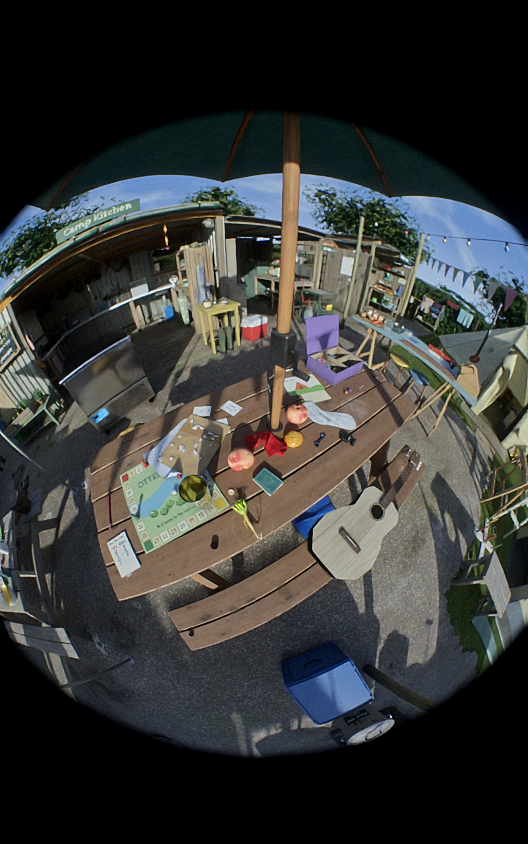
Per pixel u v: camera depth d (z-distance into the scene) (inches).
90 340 122.45
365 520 29.47
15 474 45.80
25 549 25.16
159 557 18.93
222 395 36.82
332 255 126.05
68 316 88.36
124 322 136.01
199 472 26.46
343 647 24.09
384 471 39.19
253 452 29.06
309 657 22.16
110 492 23.91
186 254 70.15
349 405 35.61
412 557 38.14
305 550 29.86
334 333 41.71
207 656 23.31
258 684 17.29
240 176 13.06
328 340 41.76
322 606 33.57
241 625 20.95
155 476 25.97
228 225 74.90
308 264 155.76
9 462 49.23
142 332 136.39
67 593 23.76
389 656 17.48
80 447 61.71
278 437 30.78
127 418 71.94
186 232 86.05
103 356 47.44
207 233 73.00
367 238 88.22
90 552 36.88
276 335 18.41
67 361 47.23
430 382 95.19
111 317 122.59
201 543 20.70
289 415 30.66
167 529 21.32
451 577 28.98
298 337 115.78
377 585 35.08
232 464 25.12
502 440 60.75
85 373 44.83
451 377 46.15
